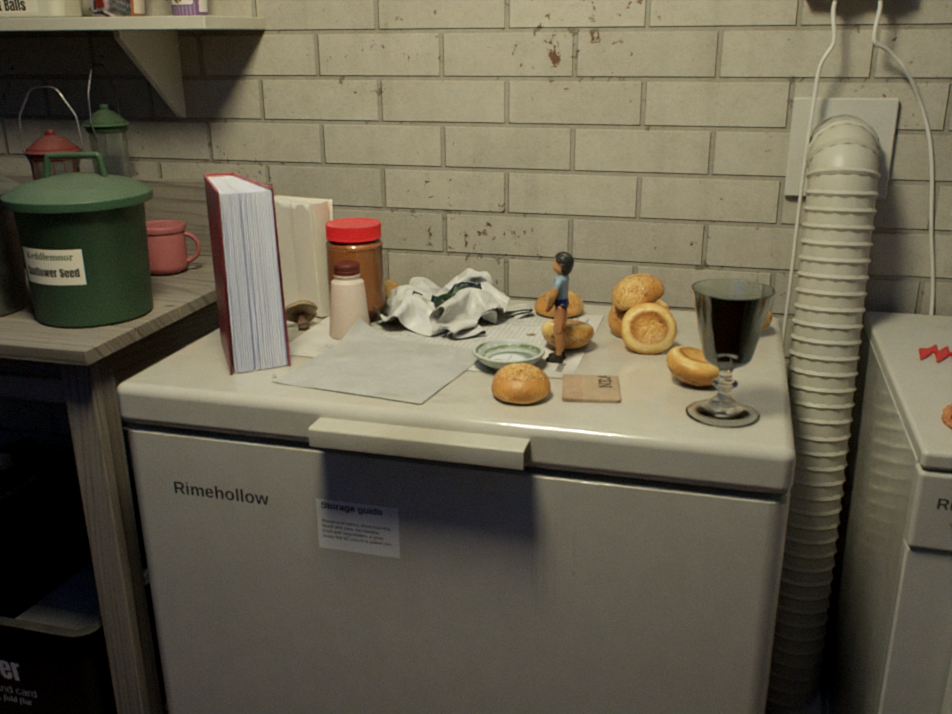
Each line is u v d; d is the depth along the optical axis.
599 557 1.102
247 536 1.230
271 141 1.693
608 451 1.050
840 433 1.403
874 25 1.340
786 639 1.494
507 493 1.107
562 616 1.142
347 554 1.197
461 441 1.066
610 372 1.230
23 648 1.484
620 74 1.498
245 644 1.292
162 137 1.748
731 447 1.015
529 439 1.071
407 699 1.248
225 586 1.268
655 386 1.180
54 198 1.257
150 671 1.478
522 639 1.168
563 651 1.158
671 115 1.497
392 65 1.590
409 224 1.675
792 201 1.491
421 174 1.639
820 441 1.400
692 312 1.490
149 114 1.740
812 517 1.435
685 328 1.410
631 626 1.121
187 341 1.519
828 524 1.440
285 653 1.278
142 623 1.447
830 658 1.547
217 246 1.216
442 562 1.162
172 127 1.736
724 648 1.097
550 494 1.092
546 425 1.069
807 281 1.381
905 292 1.491
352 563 1.199
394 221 1.680
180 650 1.328
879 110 1.406
